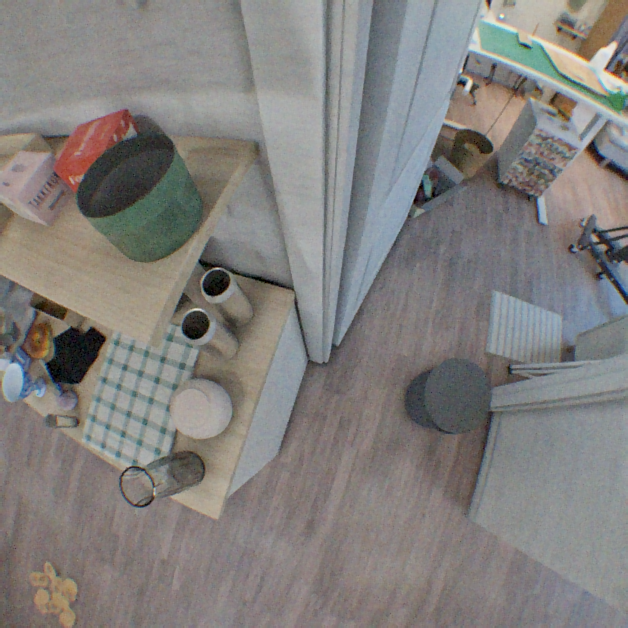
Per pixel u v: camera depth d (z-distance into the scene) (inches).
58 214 11.06
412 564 47.06
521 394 45.39
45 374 23.97
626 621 35.76
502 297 64.59
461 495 51.46
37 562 42.47
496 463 48.80
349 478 53.23
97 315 9.41
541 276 66.84
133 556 46.11
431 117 27.70
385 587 45.52
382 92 11.44
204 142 12.06
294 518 50.66
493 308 63.71
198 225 10.45
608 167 84.62
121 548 46.47
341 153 11.52
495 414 55.37
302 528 50.01
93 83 9.37
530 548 29.88
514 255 68.59
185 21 6.65
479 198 74.22
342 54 7.27
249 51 7.29
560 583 42.32
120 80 9.25
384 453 54.69
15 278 10.02
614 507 20.39
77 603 40.22
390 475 53.29
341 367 60.03
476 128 85.01
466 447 54.59
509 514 38.29
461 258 67.94
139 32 7.00
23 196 8.78
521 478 39.63
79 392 23.56
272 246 21.32
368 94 11.88
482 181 76.44
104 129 9.61
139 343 24.88
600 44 55.36
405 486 52.52
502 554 46.45
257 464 35.00
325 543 49.00
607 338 46.11
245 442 25.47
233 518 50.37
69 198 11.34
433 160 78.41
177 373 23.92
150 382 23.83
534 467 37.61
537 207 74.28
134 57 8.09
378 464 54.03
